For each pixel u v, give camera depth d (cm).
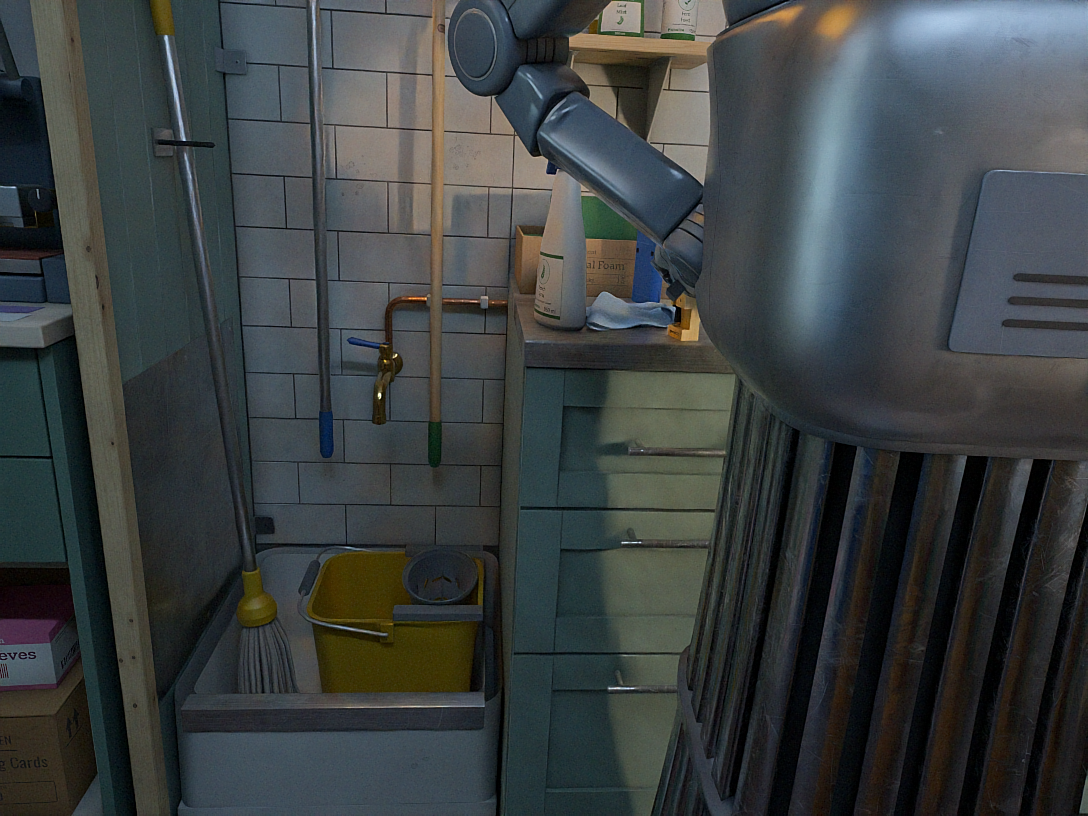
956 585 55.3
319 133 141.8
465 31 76.6
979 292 43.9
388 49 146.3
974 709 56.8
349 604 163.7
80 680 124.5
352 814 132.3
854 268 45.0
